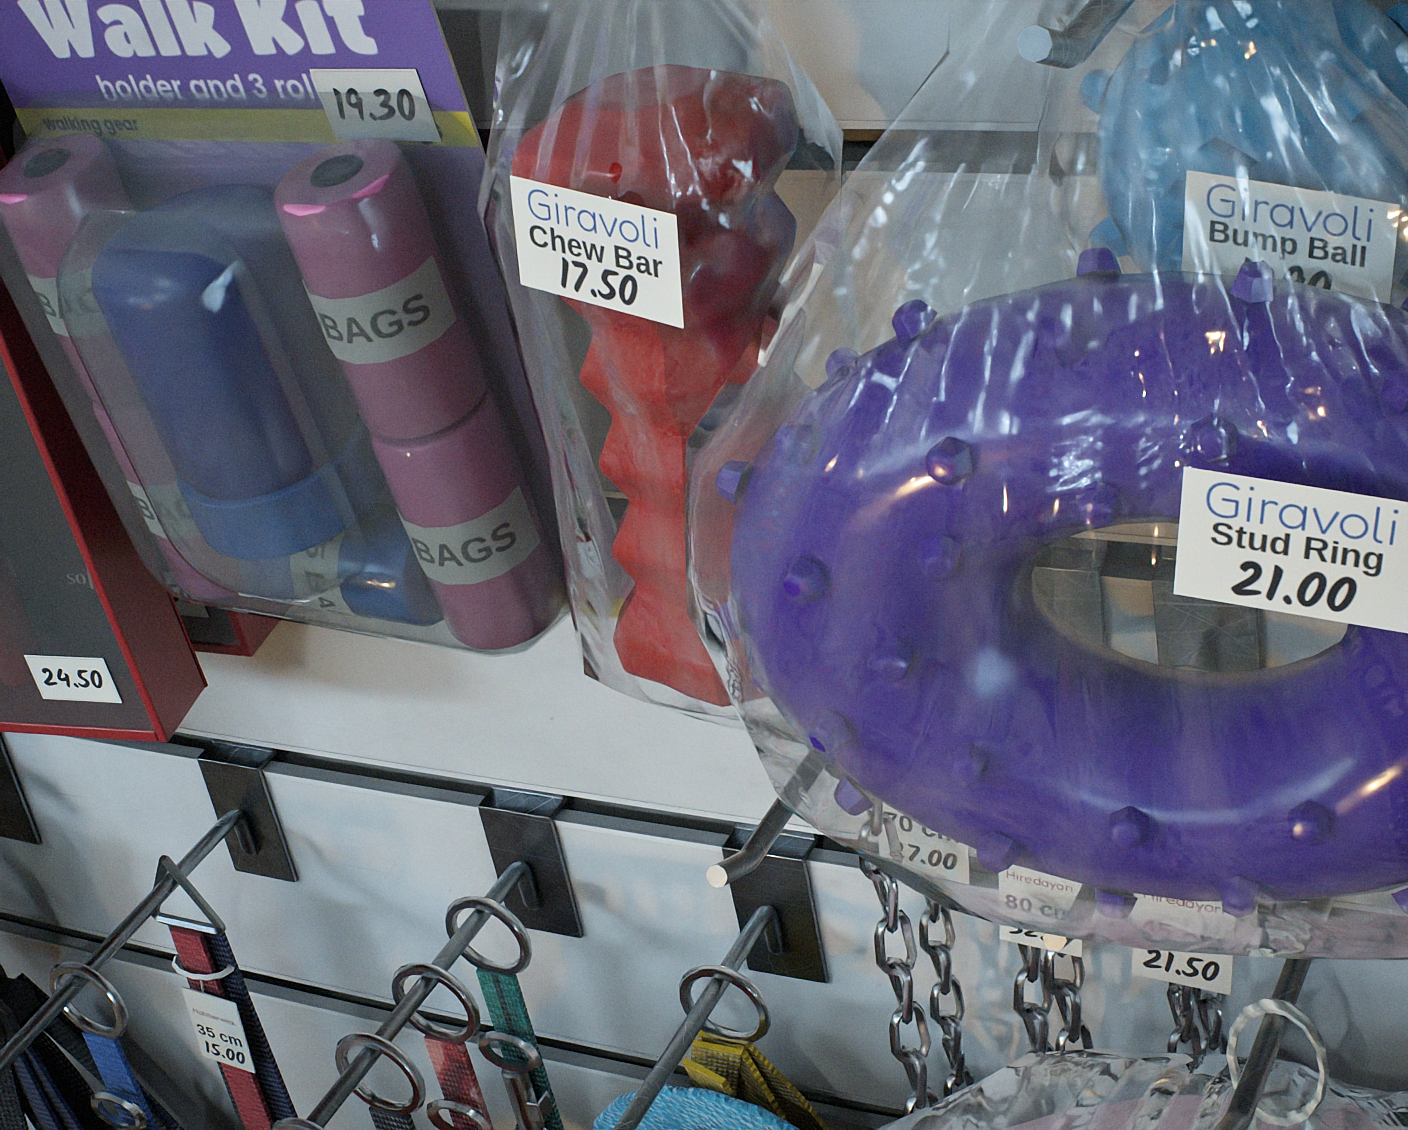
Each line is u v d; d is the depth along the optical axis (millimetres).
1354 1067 586
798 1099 638
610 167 415
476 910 659
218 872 756
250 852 732
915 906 624
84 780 763
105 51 499
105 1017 837
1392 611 336
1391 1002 569
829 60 502
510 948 709
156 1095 850
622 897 674
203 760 724
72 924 813
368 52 462
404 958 735
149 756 739
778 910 644
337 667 676
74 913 809
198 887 765
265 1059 732
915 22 488
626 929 680
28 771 775
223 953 711
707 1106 617
